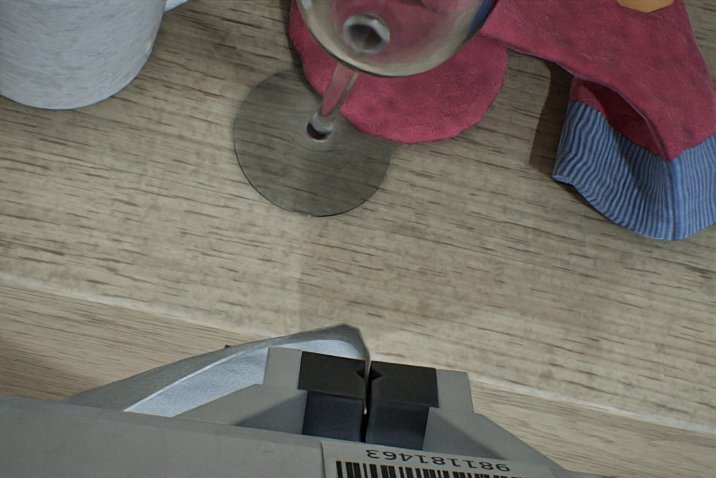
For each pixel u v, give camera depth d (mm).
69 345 665
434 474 190
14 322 646
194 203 582
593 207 614
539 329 594
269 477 185
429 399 233
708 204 608
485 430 225
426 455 195
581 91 617
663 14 623
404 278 589
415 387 237
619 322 601
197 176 585
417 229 597
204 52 601
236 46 605
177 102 593
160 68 596
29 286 561
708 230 621
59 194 572
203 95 596
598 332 598
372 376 241
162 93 593
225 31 606
